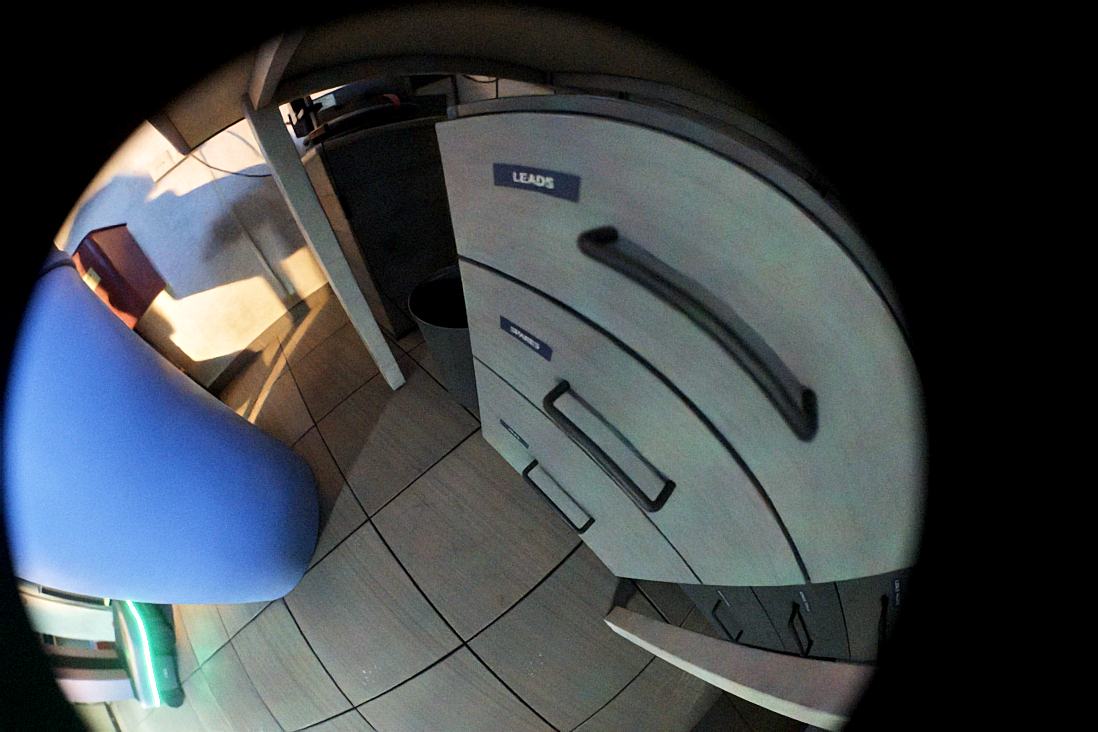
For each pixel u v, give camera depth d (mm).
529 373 237
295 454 584
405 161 305
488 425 451
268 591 422
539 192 87
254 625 467
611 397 167
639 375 132
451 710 375
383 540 528
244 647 440
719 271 52
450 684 400
